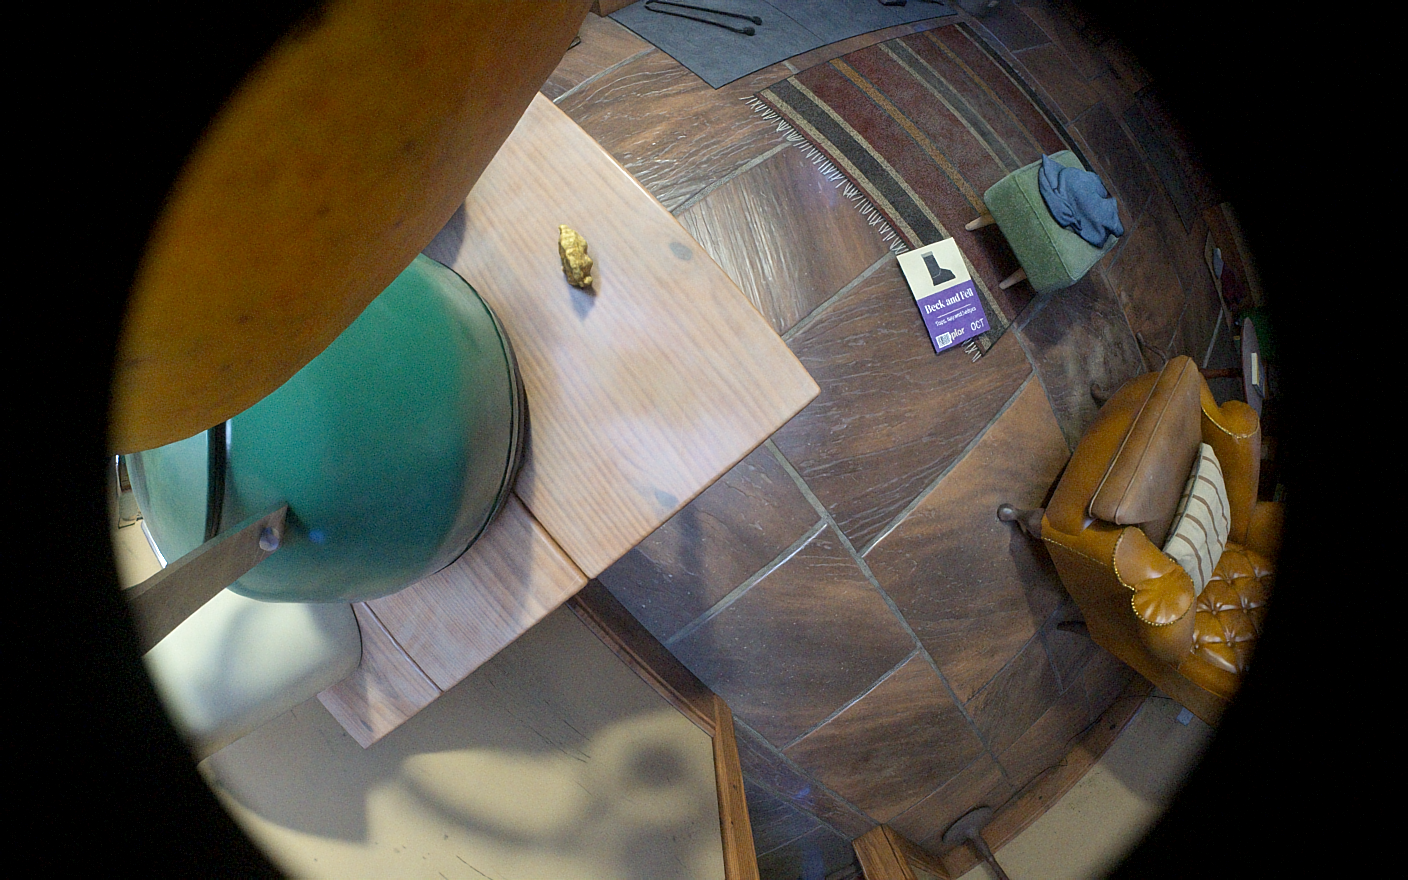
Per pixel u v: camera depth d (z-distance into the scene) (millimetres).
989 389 966
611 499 207
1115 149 893
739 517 969
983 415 972
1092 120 877
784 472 964
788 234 911
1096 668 1109
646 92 855
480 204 188
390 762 247
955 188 898
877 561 995
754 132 879
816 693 1027
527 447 203
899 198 900
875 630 1015
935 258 885
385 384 100
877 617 1010
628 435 204
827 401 951
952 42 834
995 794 1154
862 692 1037
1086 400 984
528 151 186
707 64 842
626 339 200
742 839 537
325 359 80
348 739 226
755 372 204
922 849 1140
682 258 197
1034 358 963
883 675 1035
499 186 188
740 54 840
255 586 74
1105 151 894
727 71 847
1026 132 877
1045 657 1072
